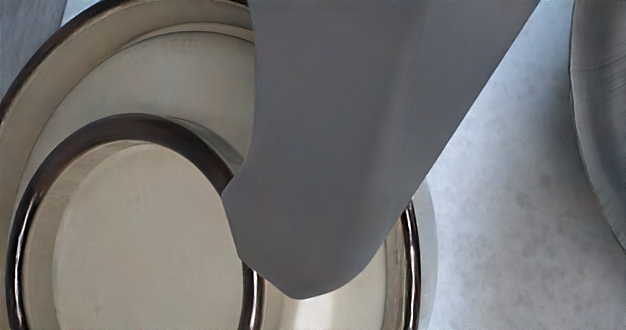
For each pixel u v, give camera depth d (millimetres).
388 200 88
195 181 178
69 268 186
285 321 176
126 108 189
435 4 66
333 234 97
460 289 259
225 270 176
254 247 126
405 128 78
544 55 253
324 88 78
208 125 182
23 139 210
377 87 73
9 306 175
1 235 213
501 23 100
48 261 185
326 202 92
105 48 207
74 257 186
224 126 182
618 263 246
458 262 259
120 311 182
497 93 257
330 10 70
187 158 166
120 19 199
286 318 176
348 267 105
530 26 254
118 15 197
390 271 189
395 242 189
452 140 260
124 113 171
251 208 111
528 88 254
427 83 78
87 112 194
